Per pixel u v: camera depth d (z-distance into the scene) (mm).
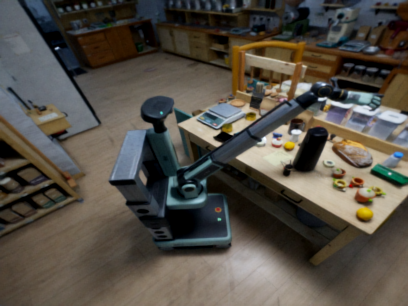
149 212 1241
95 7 4951
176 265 1725
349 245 1731
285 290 1537
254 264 1683
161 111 1037
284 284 1565
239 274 1639
